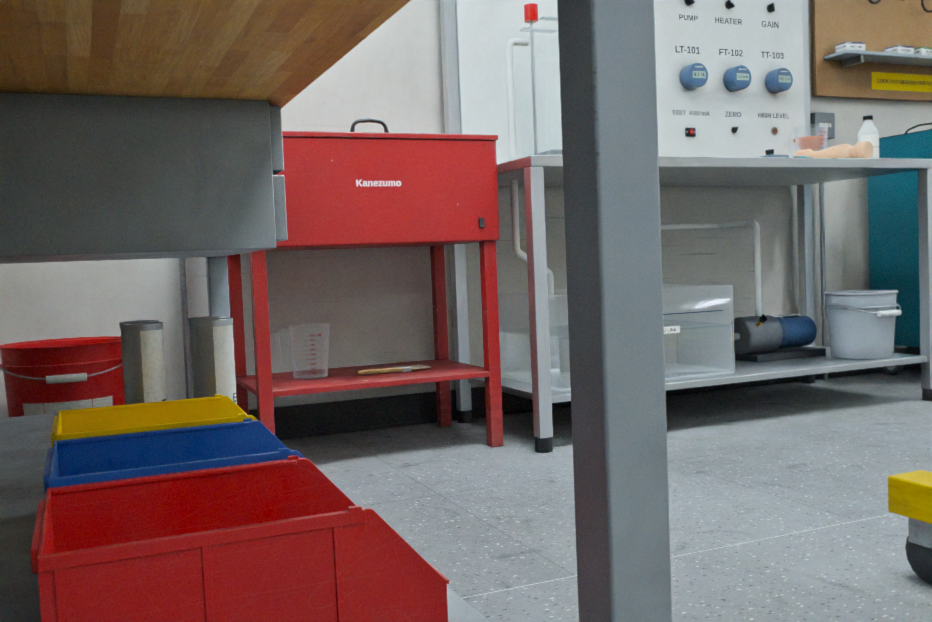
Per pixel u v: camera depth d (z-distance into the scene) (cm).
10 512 119.2
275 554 62.2
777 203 355.3
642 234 55.5
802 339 315.4
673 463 228.4
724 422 280.8
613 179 54.6
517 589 145.2
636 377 55.7
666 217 335.3
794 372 282.2
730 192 346.3
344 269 288.4
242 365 267.4
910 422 268.8
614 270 54.8
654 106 55.6
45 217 144.8
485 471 228.0
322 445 270.1
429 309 300.1
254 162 157.3
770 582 143.7
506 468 230.4
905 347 364.5
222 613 60.9
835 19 360.5
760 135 340.2
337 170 235.7
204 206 154.2
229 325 135.1
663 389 56.5
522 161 246.6
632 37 54.8
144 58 123.9
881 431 257.4
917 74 378.6
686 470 220.4
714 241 344.1
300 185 232.0
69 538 75.3
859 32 365.6
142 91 145.9
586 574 58.2
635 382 55.7
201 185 153.9
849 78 364.3
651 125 55.5
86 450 97.8
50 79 134.5
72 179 146.1
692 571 150.1
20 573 94.2
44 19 103.4
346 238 237.2
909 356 304.9
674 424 280.8
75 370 222.8
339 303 288.1
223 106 154.9
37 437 175.4
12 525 112.8
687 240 339.3
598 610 57.0
